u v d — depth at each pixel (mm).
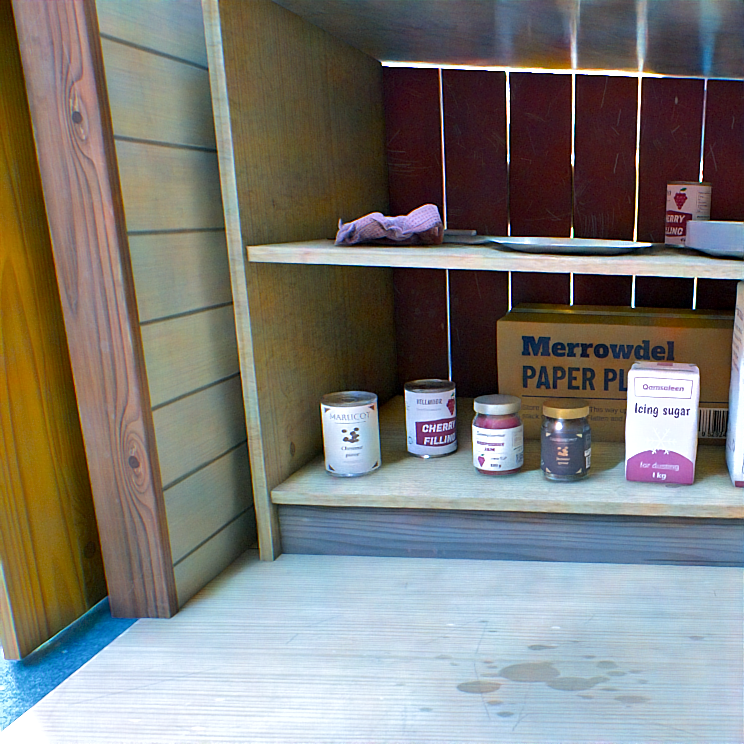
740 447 1128
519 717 774
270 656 860
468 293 1579
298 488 1078
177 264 925
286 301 1095
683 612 988
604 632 934
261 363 1028
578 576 1073
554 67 1445
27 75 767
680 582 1067
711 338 1297
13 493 801
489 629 931
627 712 788
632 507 1077
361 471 1131
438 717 769
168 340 912
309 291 1171
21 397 807
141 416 861
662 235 1552
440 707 784
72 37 758
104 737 723
